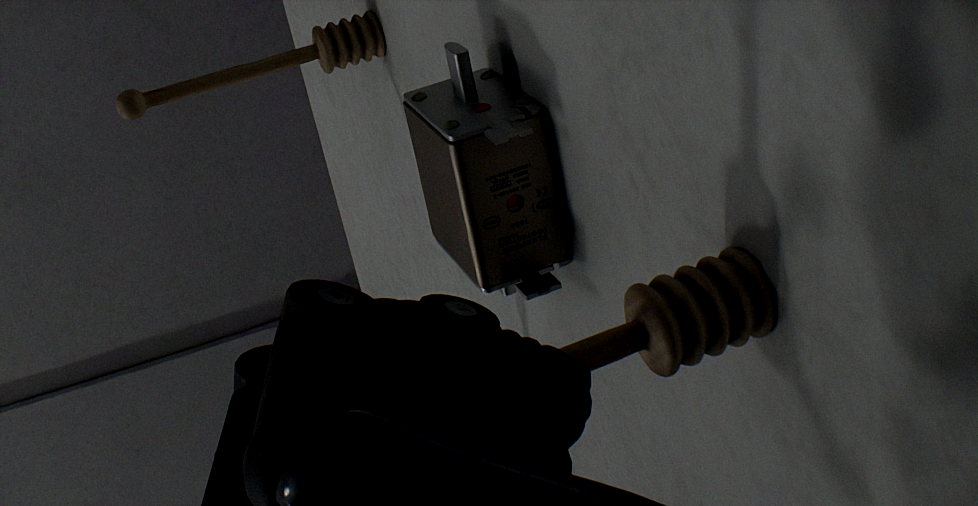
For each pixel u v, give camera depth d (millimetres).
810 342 238
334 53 512
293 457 132
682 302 246
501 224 355
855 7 195
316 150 1565
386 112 552
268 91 1542
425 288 579
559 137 347
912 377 205
